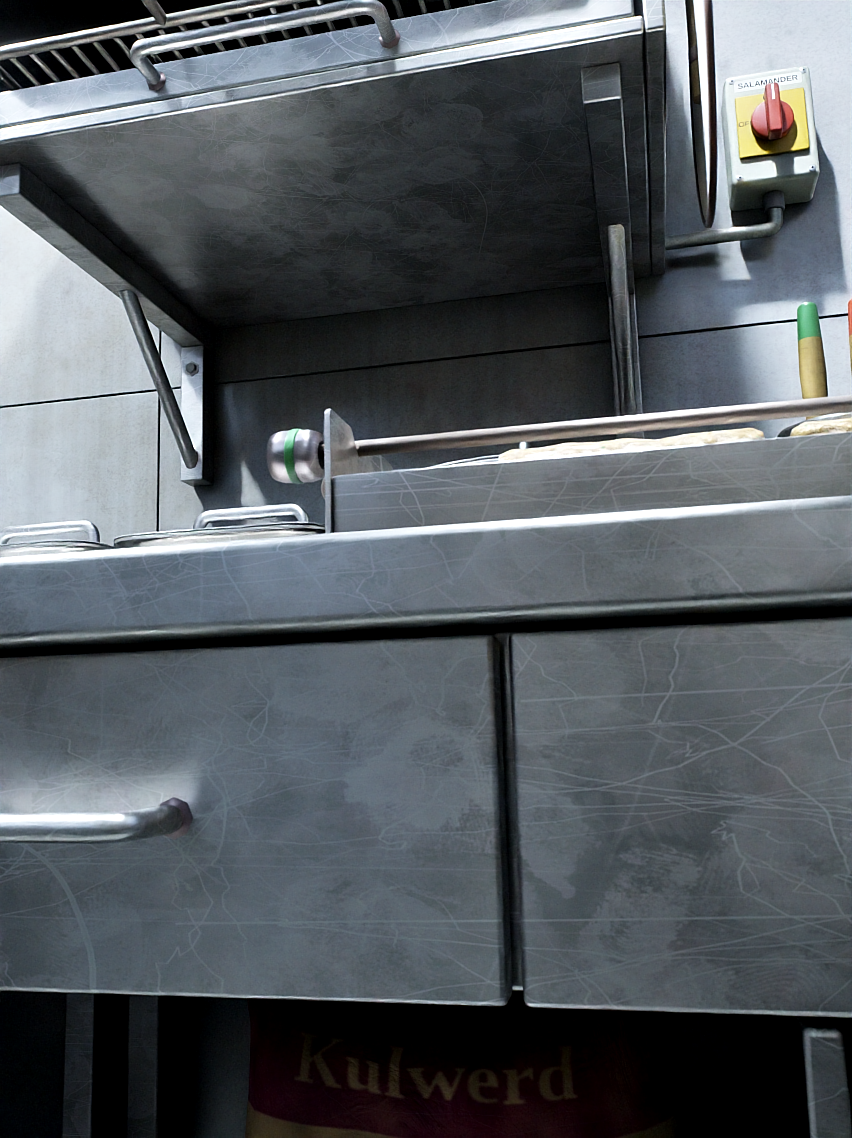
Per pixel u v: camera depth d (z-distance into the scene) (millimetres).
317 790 420
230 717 434
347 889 411
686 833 385
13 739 455
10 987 438
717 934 377
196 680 440
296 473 494
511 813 425
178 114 827
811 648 385
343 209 986
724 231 1108
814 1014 367
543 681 406
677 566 385
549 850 396
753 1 1179
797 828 377
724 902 379
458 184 946
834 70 1146
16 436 1316
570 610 393
